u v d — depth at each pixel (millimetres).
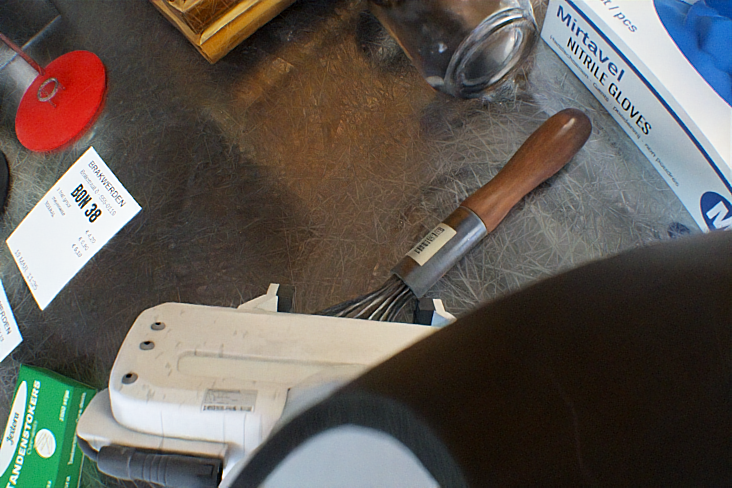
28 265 359
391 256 328
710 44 256
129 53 408
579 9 302
